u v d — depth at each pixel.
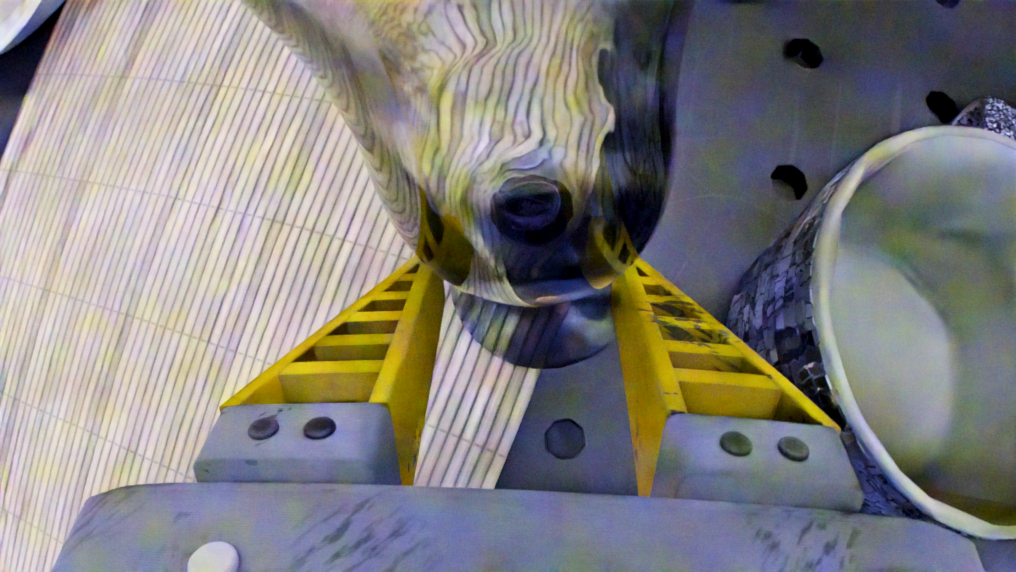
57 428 0.248
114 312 0.231
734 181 0.162
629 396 0.111
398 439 0.097
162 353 0.228
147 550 0.074
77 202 0.229
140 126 0.215
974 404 0.135
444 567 0.065
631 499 0.068
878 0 0.128
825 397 0.104
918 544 0.056
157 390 0.231
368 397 0.100
